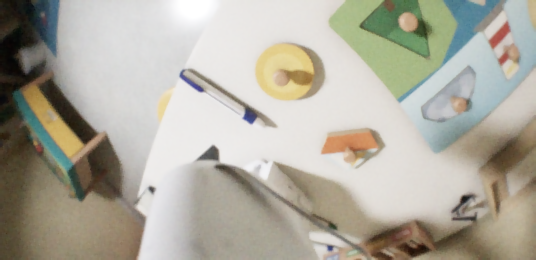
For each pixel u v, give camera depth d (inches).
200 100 9.79
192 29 28.08
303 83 7.79
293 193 11.00
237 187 2.35
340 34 6.24
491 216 9.50
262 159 11.03
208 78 8.98
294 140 9.87
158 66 33.21
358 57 7.01
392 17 5.40
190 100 9.93
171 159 13.21
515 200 7.21
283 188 10.52
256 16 6.99
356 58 7.05
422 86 6.37
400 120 7.95
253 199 2.29
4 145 32.25
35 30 33.89
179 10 26.53
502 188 7.85
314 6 6.34
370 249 12.90
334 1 6.07
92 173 68.36
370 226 12.72
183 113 10.53
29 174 41.39
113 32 30.63
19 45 40.42
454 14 4.49
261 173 10.64
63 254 42.03
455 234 11.90
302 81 7.76
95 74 38.20
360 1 5.42
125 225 75.62
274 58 7.48
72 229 50.60
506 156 6.37
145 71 34.46
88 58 35.84
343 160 9.45
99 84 39.75
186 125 10.98
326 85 7.97
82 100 45.65
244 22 7.22
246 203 2.16
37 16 30.38
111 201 72.79
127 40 31.19
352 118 8.50
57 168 40.36
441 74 5.86
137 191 67.07
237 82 8.79
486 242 8.62
